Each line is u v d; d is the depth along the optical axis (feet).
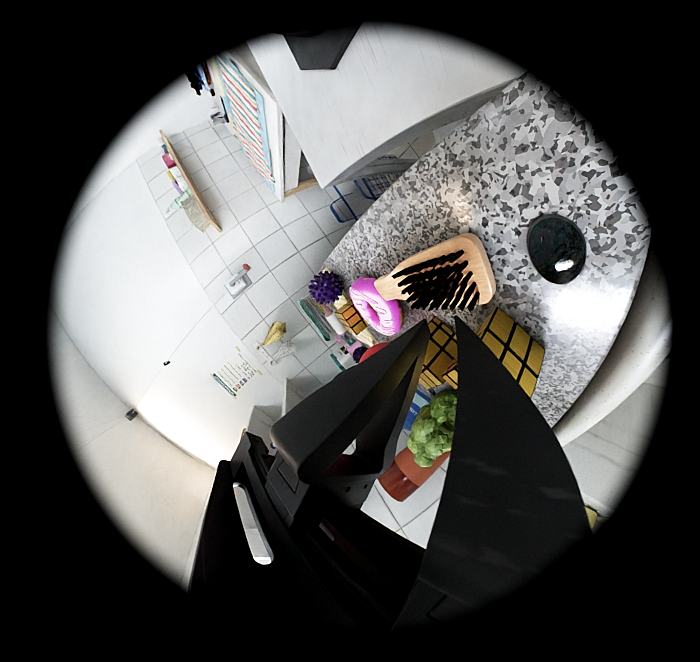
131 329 1.161
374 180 1.793
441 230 0.293
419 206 0.285
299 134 0.496
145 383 1.381
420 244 0.379
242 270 2.160
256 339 2.532
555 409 0.218
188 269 1.676
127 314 1.078
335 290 1.017
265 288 2.453
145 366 1.384
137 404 1.238
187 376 1.920
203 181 1.297
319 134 0.446
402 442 1.416
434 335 0.512
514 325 0.261
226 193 1.620
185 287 1.712
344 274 0.993
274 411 2.884
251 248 2.172
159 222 1.105
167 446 1.514
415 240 0.382
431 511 0.665
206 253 1.780
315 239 2.647
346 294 1.255
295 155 1.230
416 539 0.513
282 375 2.850
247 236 2.078
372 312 0.862
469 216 0.212
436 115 0.173
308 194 2.338
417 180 0.230
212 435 2.226
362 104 0.229
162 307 1.513
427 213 0.285
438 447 0.528
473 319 0.394
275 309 2.605
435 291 0.306
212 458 2.210
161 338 1.566
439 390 0.985
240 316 2.330
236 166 1.499
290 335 2.807
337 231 2.784
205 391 2.136
